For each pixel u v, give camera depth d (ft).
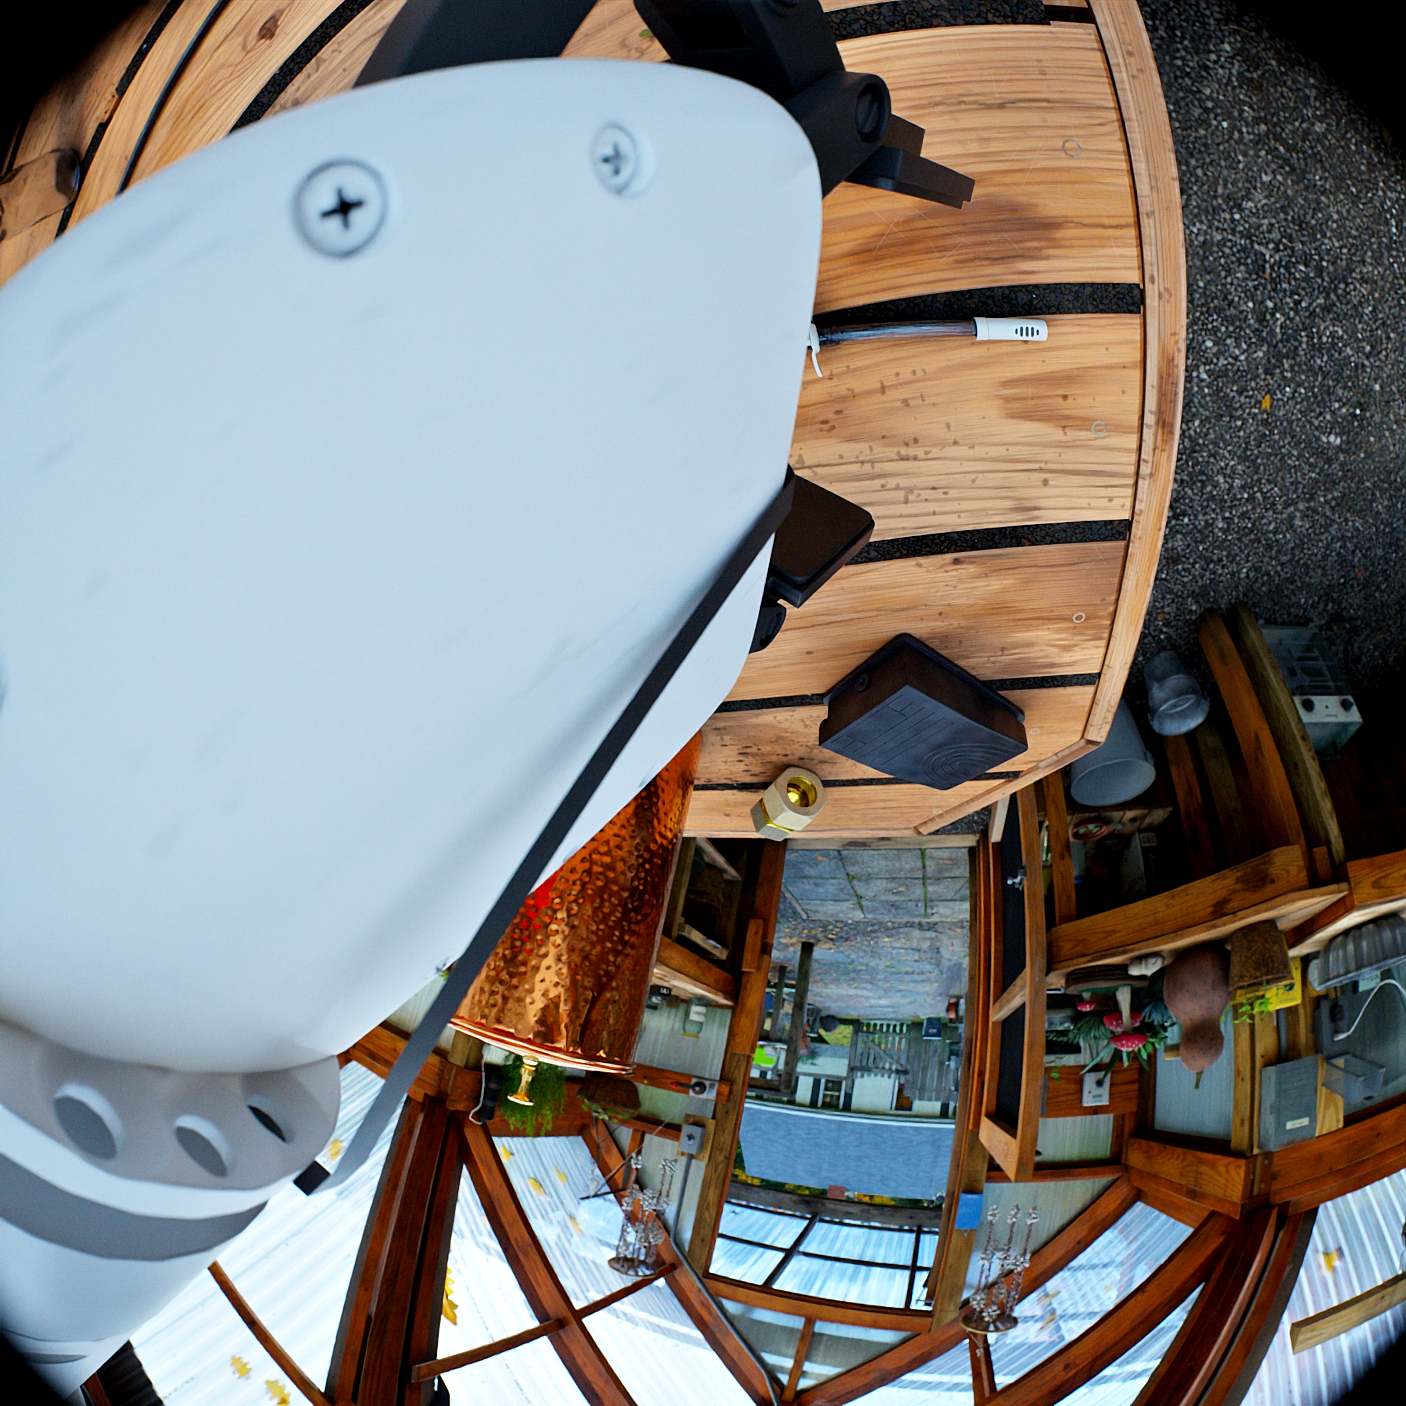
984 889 6.340
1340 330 1.040
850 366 0.492
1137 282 0.304
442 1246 3.255
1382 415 1.203
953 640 0.796
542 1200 4.925
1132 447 0.458
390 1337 1.832
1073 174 0.242
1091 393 0.427
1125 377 0.395
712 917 8.233
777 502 0.223
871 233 0.362
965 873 8.167
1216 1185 1.970
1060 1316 2.560
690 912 8.422
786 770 1.181
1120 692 0.788
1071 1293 2.857
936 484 0.588
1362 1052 1.689
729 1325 4.155
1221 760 3.596
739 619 0.273
